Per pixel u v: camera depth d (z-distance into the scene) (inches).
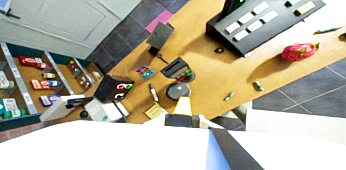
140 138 2.33
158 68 21.55
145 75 19.98
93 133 2.50
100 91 19.67
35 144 2.04
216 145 2.15
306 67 13.86
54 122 34.85
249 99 16.01
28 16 48.36
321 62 13.38
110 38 77.20
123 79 20.92
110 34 77.26
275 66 14.98
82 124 2.94
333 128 12.36
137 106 23.24
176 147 2.06
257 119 14.93
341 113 37.15
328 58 13.17
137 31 68.74
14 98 36.09
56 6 50.26
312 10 12.59
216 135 2.34
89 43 76.38
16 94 35.56
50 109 26.43
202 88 18.45
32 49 50.49
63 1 49.97
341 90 37.23
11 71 37.34
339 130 12.19
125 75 24.56
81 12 57.45
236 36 14.42
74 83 61.39
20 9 45.26
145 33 66.54
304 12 12.76
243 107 30.63
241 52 15.08
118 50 74.29
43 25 53.97
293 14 12.99
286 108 42.33
